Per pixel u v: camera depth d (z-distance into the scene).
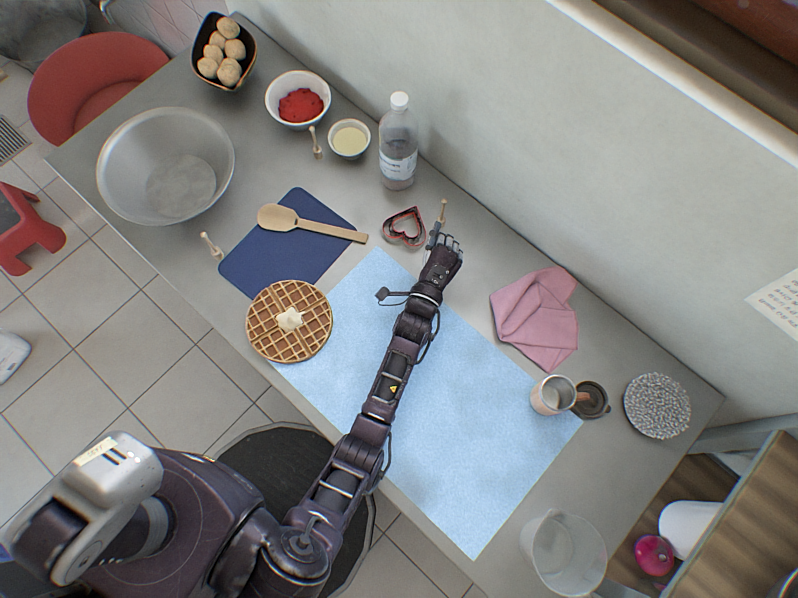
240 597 0.671
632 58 0.701
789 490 0.943
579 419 1.094
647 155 0.801
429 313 1.032
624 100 0.758
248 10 1.385
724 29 0.685
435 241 1.076
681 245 0.889
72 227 2.102
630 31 0.715
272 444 1.612
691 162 0.754
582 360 1.135
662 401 1.083
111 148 1.188
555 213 1.076
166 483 0.665
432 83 1.051
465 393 1.109
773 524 0.925
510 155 1.042
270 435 1.620
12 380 1.914
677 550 1.226
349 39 1.147
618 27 0.717
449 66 0.977
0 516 1.774
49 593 0.609
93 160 1.279
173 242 1.214
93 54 2.193
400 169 1.167
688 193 0.798
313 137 1.211
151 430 1.863
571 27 0.733
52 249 2.051
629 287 1.081
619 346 1.145
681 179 0.789
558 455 1.075
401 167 1.160
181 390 1.907
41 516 0.457
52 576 0.448
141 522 0.570
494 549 1.020
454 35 0.908
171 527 0.643
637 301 1.097
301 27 1.255
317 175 1.270
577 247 1.108
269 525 0.691
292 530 0.706
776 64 0.669
